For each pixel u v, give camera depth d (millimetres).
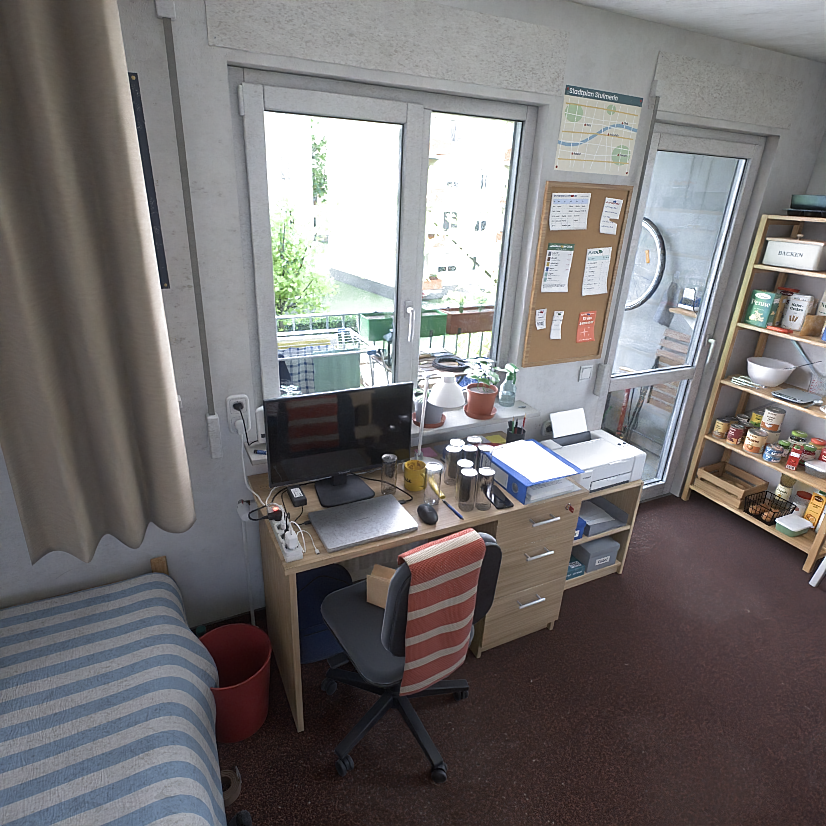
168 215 1643
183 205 1651
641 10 2002
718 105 2416
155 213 1625
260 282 1878
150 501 1782
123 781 1275
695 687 2142
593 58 2069
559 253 2332
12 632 1672
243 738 1853
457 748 1866
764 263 2846
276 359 2009
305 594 2056
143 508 1759
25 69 1196
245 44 1559
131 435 1662
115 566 1993
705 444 3418
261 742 1855
